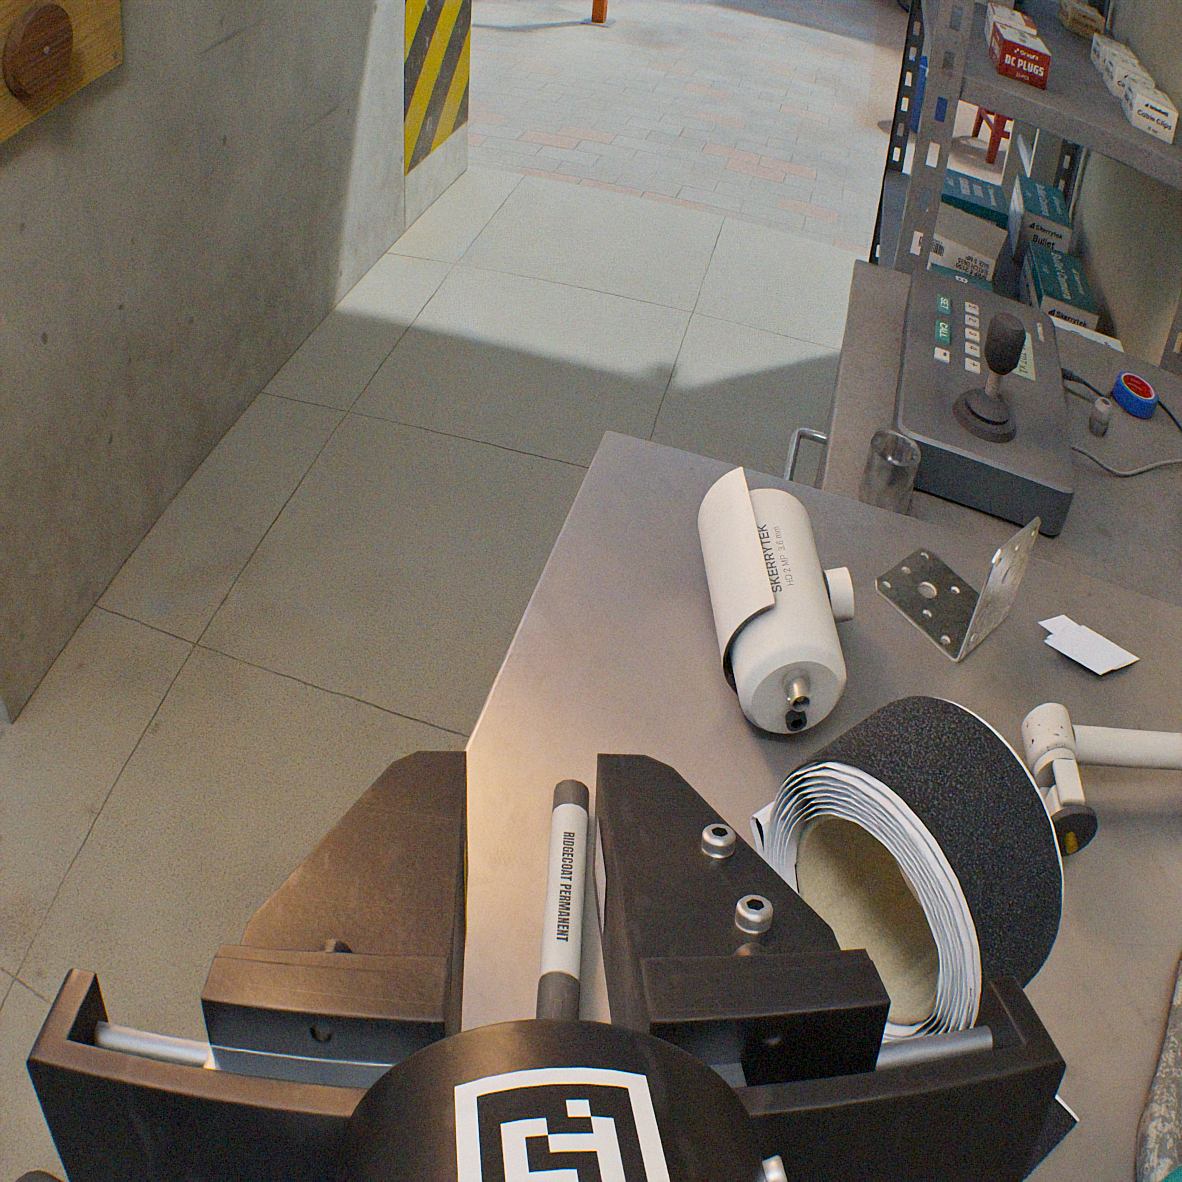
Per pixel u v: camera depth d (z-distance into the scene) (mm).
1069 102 972
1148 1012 391
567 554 574
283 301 2110
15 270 1236
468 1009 388
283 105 1877
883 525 615
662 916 156
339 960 129
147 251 1571
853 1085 120
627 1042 107
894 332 951
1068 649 546
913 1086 119
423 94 2529
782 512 518
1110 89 1073
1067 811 422
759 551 495
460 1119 95
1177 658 556
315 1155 112
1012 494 746
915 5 1673
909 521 620
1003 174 2270
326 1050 121
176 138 1556
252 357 2037
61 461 1468
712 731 497
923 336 859
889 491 735
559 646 526
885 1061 133
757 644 469
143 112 1437
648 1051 107
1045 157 1872
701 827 181
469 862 435
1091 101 1005
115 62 1289
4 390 1280
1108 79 1088
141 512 1747
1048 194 1686
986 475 746
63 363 1415
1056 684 534
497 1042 105
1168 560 755
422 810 180
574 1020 109
